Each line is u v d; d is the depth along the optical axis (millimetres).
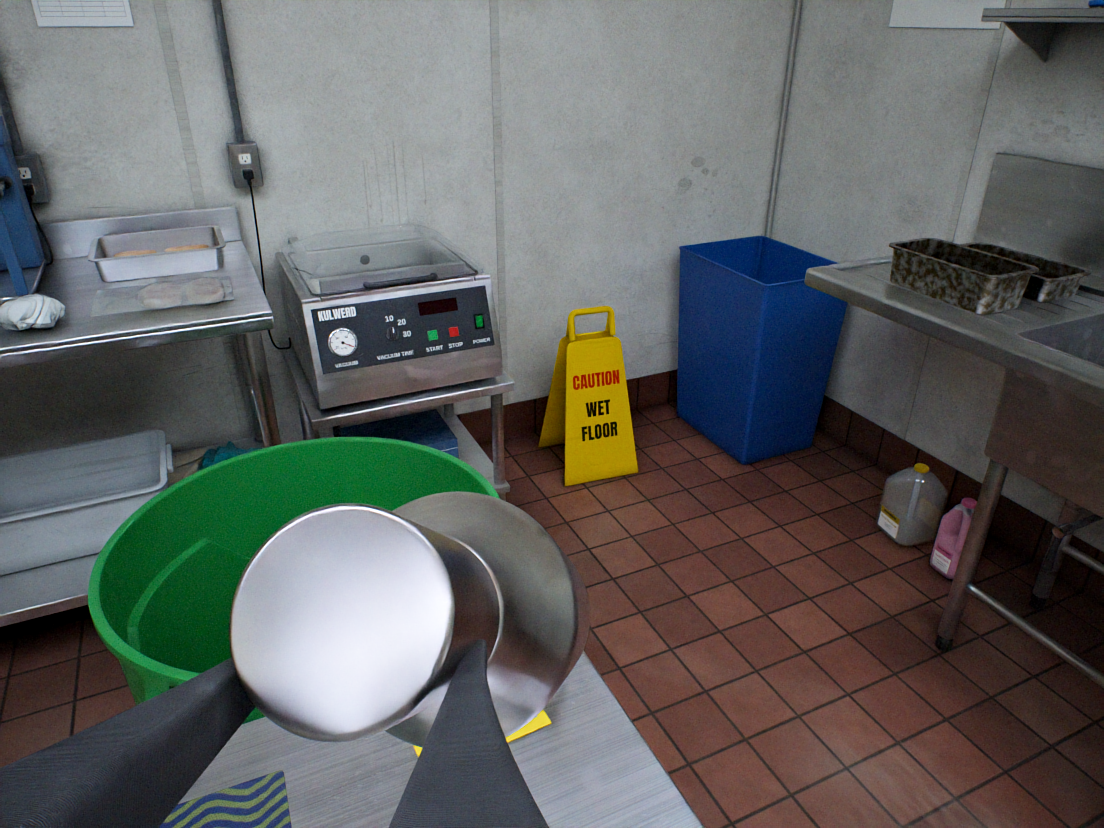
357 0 2215
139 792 107
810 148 2913
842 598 2245
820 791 1687
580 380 2696
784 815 1636
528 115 2570
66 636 2097
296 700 131
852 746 1791
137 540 1258
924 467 2414
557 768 705
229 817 660
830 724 1846
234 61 2148
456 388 2200
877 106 2603
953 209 2417
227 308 1794
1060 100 2069
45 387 2286
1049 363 1537
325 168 2367
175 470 2391
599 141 2719
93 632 2111
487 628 169
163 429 2485
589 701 774
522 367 2973
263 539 1508
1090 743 1801
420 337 2104
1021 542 2423
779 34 2849
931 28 2369
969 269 1799
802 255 2912
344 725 129
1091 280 2008
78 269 2061
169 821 657
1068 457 1618
